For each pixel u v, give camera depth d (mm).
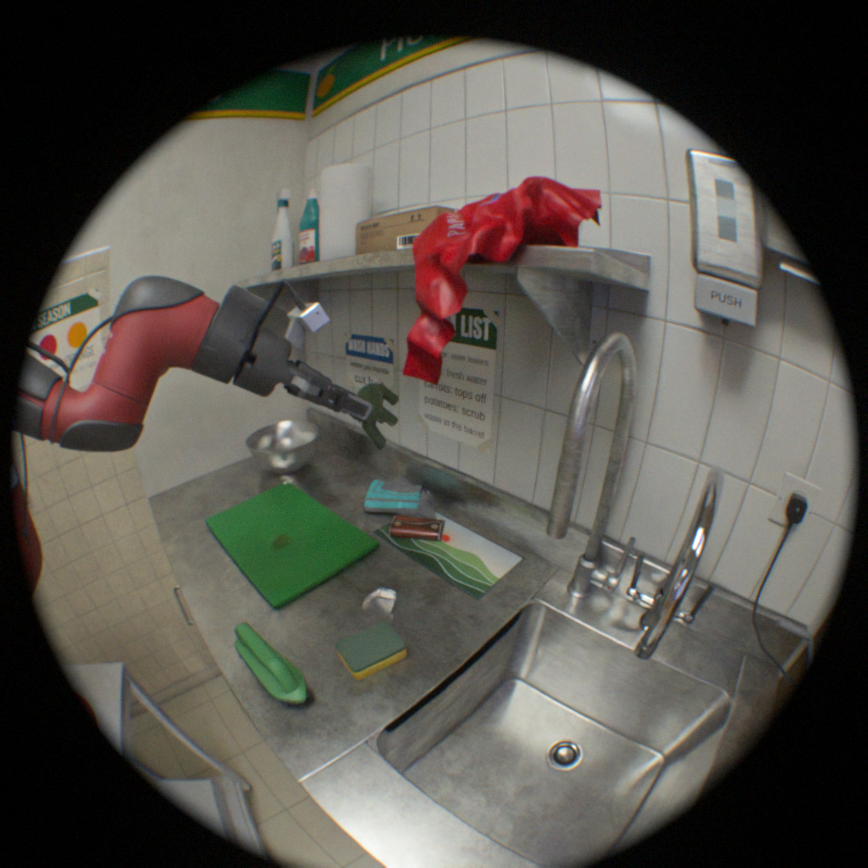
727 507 484
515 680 785
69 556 735
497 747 628
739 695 395
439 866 247
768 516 427
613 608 638
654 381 525
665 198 387
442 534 851
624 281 380
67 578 730
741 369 410
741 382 416
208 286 899
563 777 542
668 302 461
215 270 894
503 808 493
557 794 507
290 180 926
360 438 1109
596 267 311
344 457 1189
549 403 679
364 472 1104
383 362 960
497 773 571
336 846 719
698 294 352
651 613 566
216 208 801
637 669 548
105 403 268
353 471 1109
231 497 964
